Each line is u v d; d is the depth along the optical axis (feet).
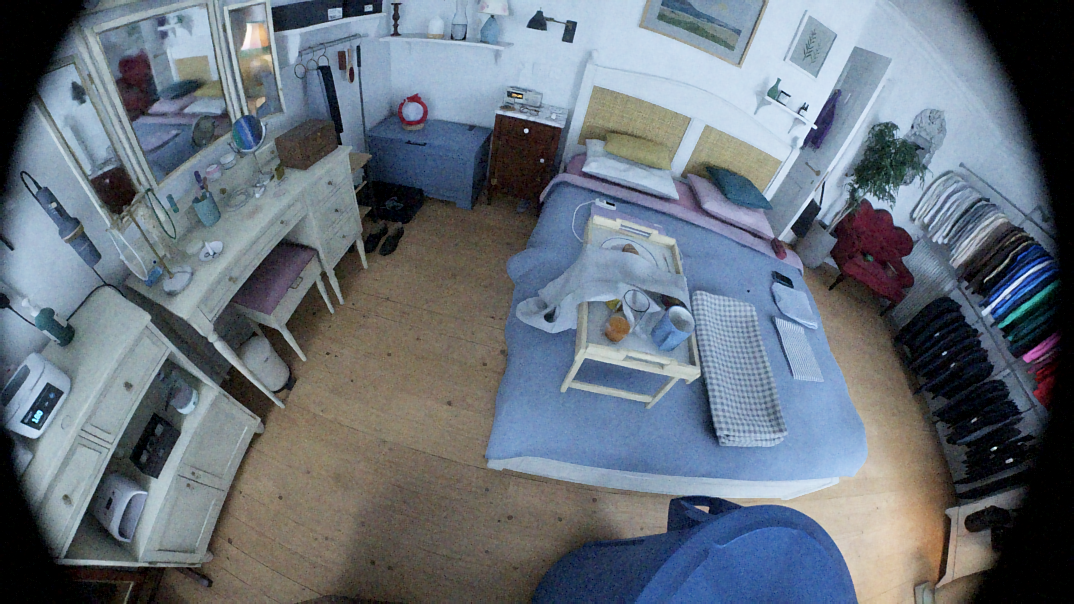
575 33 5.349
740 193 5.828
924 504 3.915
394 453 3.994
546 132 6.085
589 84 5.932
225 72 2.385
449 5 5.148
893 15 3.322
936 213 5.969
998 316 3.519
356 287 5.592
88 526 1.063
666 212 5.426
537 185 7.075
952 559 2.548
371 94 6.121
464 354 5.155
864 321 8.233
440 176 6.948
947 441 4.545
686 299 2.752
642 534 3.769
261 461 3.422
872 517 3.849
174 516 1.875
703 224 5.421
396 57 6.154
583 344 2.381
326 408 4.155
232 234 2.690
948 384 4.961
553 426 2.844
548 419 2.856
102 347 1.342
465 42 5.094
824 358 3.963
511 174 6.972
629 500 4.074
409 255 6.301
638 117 6.327
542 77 6.225
